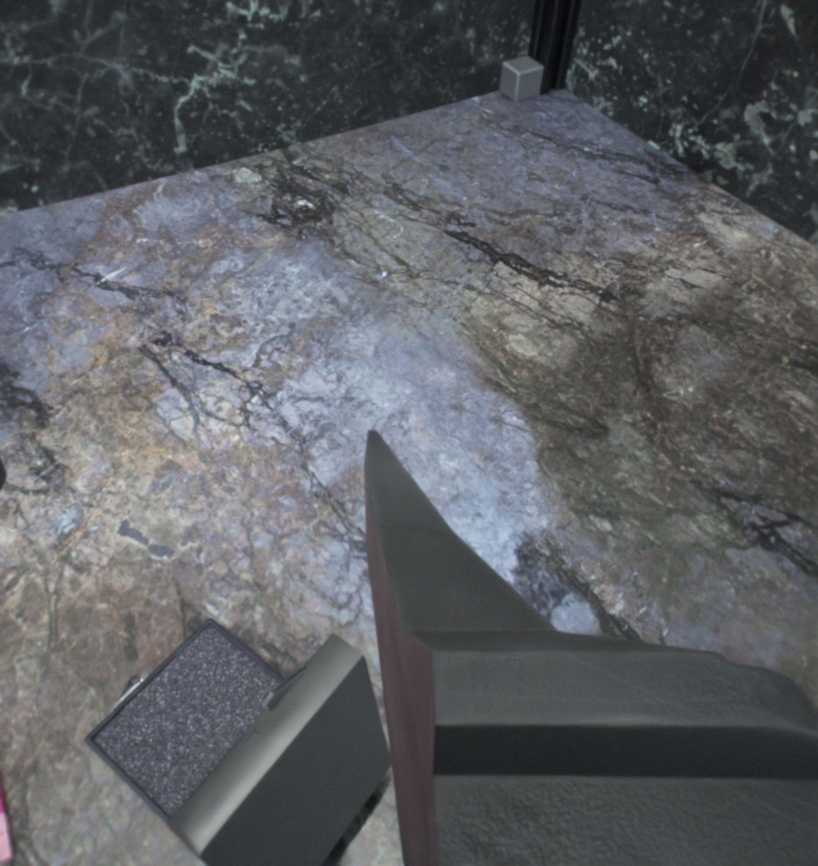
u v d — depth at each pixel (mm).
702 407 433
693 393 440
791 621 344
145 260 507
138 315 469
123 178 560
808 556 368
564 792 50
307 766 214
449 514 376
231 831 191
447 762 50
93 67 500
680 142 610
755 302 499
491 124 653
